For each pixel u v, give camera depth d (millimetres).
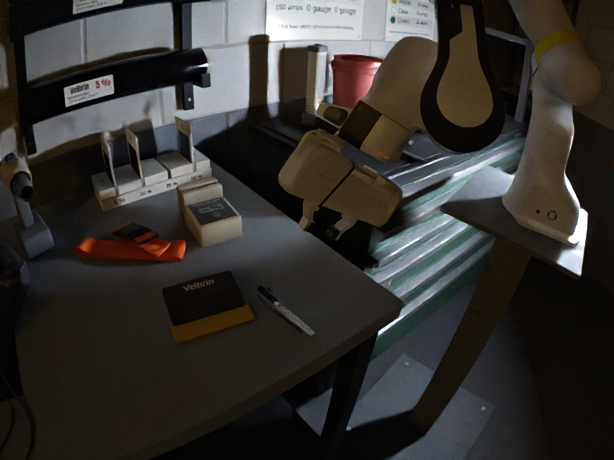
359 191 536
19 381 412
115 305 584
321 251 733
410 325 1436
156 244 701
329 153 477
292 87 1198
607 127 1655
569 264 576
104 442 370
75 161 869
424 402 1156
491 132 361
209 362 506
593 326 1617
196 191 765
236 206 862
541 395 1304
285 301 617
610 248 1815
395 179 863
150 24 818
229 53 1003
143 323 557
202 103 1032
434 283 1378
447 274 1434
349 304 615
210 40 946
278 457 983
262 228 792
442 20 369
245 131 1171
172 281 644
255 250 729
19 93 609
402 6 1298
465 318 924
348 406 797
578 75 458
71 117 807
